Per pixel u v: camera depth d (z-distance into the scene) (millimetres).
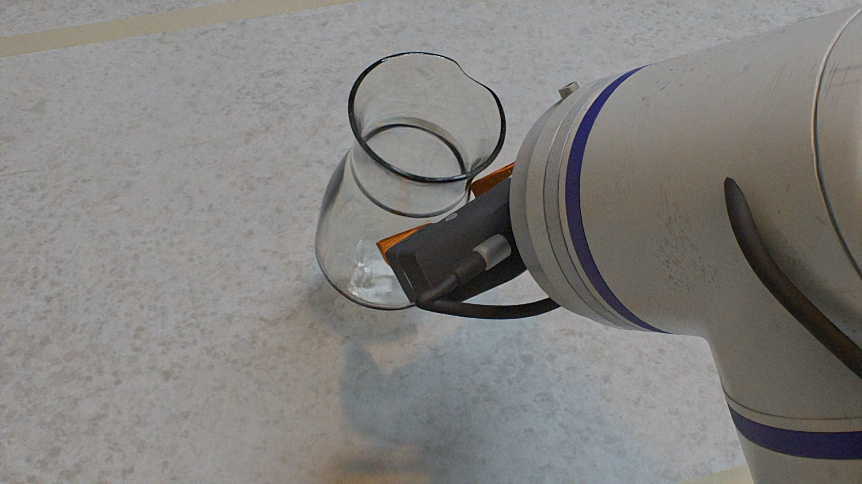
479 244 410
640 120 303
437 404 598
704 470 571
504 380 610
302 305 647
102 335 628
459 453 576
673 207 283
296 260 672
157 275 662
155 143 747
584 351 626
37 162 732
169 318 638
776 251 253
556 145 342
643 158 295
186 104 778
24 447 574
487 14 863
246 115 770
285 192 715
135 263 668
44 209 700
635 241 302
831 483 272
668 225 286
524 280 664
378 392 603
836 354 249
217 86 793
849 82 233
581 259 331
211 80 798
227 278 661
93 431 582
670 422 592
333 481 563
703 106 278
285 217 699
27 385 602
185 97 783
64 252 674
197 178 723
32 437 579
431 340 629
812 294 251
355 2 872
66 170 727
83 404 594
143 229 689
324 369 613
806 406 269
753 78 265
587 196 320
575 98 354
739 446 582
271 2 870
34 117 765
